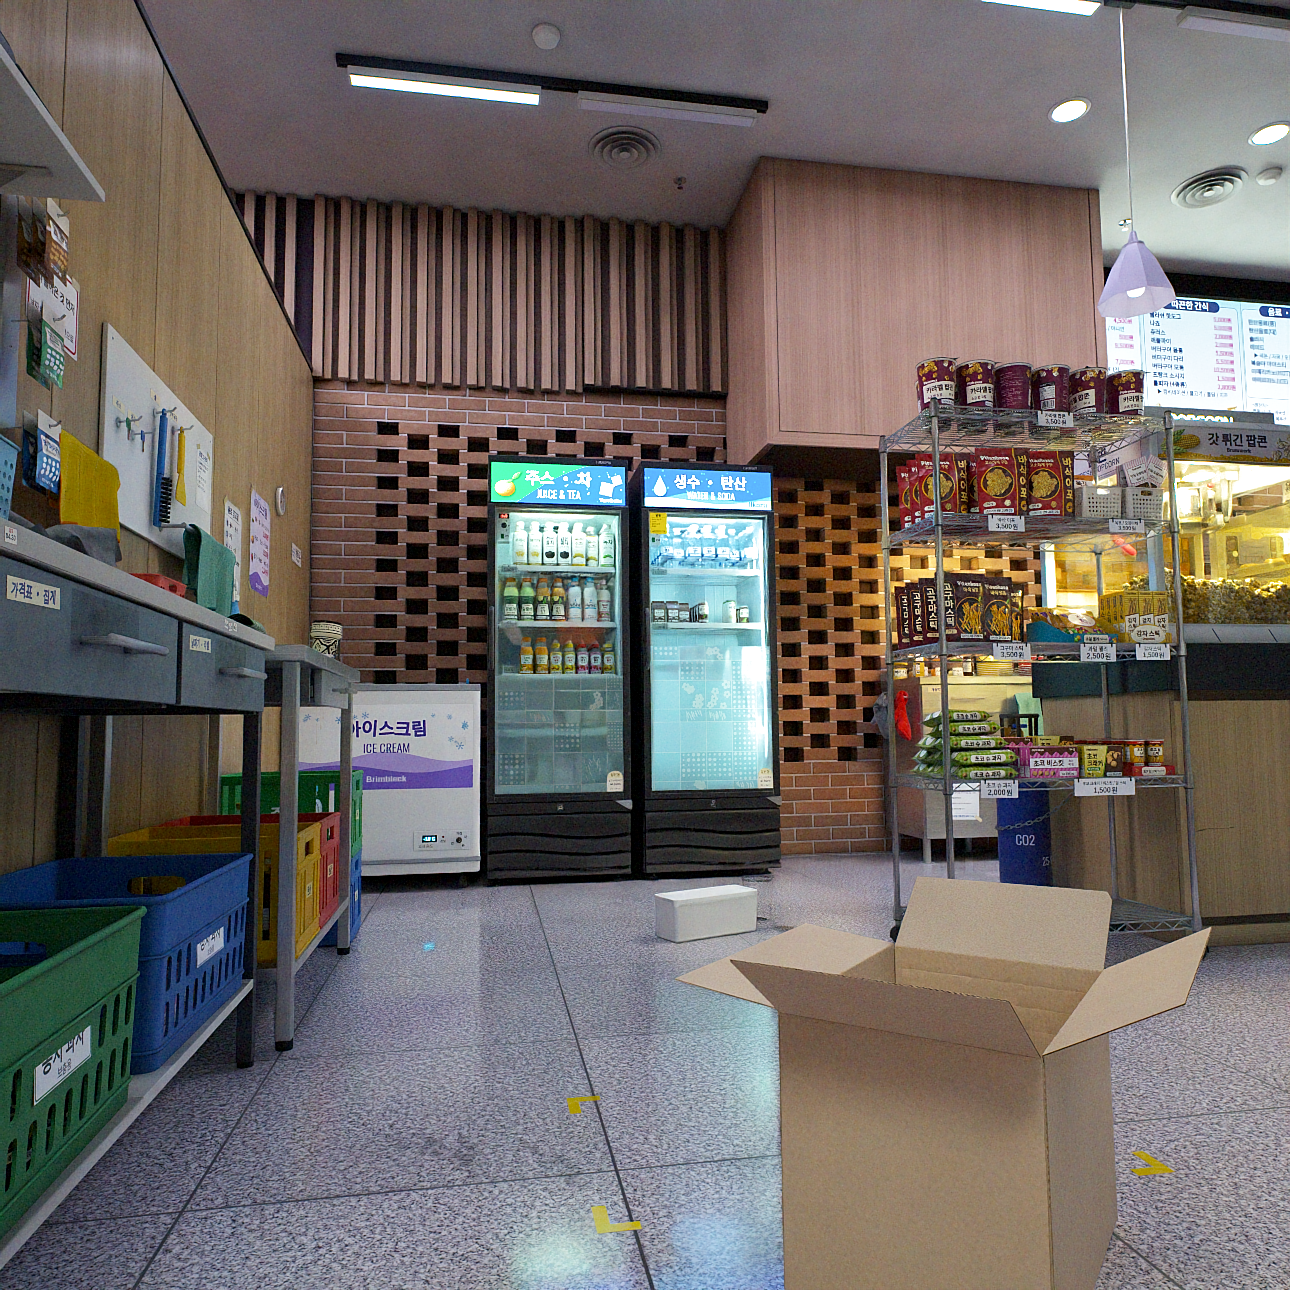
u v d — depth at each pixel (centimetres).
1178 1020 207.9
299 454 421.8
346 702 262.4
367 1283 112.2
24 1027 94.1
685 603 438.1
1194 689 278.6
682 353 488.3
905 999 93.8
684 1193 133.0
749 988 117.8
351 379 456.3
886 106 397.9
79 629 102.2
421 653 454.8
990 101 395.4
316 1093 171.4
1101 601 280.0
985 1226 96.8
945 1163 99.4
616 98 380.5
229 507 304.9
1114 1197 123.6
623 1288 110.6
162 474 231.1
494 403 470.8
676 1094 169.1
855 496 501.3
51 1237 123.2
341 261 457.2
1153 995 97.4
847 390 429.6
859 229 437.2
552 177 446.3
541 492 411.0
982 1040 95.9
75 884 179.3
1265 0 341.7
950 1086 99.6
